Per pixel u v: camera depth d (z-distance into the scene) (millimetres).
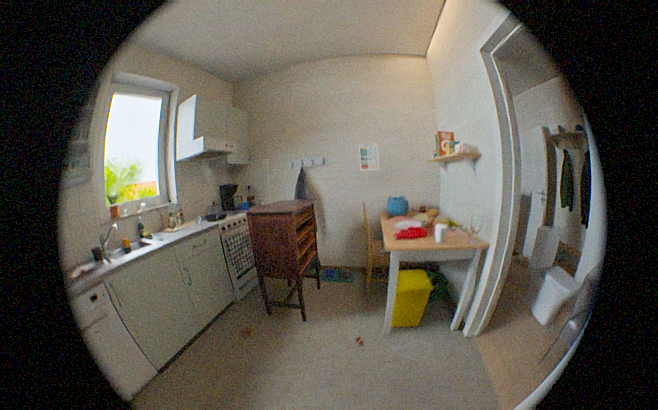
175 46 780
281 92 1982
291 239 1292
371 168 2009
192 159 1577
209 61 1306
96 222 587
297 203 1520
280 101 2015
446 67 1102
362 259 2282
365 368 960
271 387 809
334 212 2216
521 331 791
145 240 959
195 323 1068
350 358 1058
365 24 1103
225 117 1695
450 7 521
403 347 1089
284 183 2260
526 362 506
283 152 2169
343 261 2340
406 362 952
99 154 593
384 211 2092
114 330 386
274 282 2116
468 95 928
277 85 1965
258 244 1365
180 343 868
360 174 2051
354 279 2113
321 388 826
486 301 922
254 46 1308
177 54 915
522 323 859
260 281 1440
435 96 1580
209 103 1411
